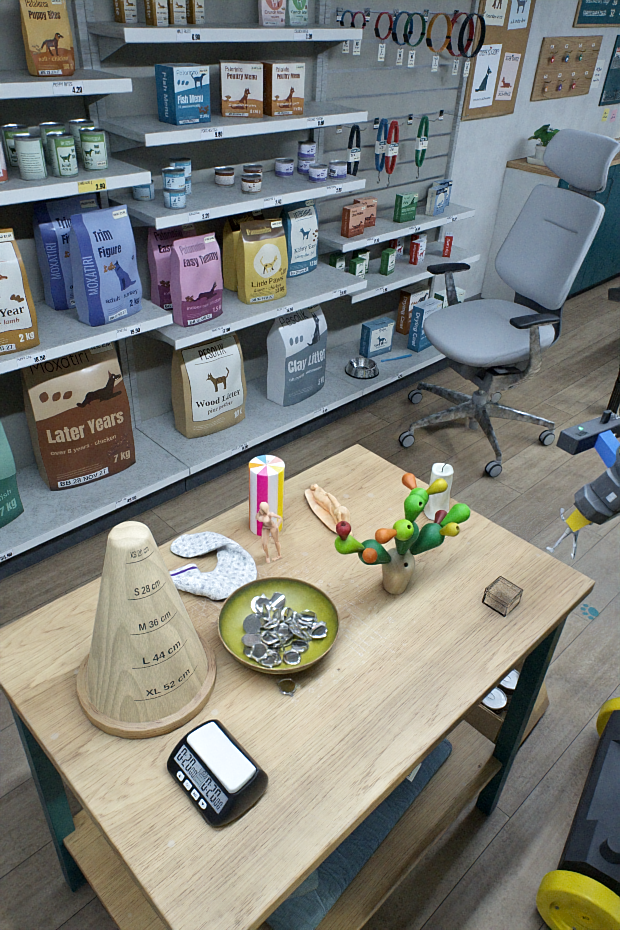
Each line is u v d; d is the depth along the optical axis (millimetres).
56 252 2203
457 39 3235
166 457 2719
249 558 1280
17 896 1549
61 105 2143
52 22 1889
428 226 3380
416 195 3307
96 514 2444
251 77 2331
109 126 2191
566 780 1838
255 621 1141
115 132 2180
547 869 1651
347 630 1178
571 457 3120
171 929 805
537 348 2694
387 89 3066
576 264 2688
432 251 3664
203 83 2208
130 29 1969
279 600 1190
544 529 2690
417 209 3541
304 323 2987
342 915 1346
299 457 3012
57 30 1909
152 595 925
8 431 2510
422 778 1543
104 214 2115
